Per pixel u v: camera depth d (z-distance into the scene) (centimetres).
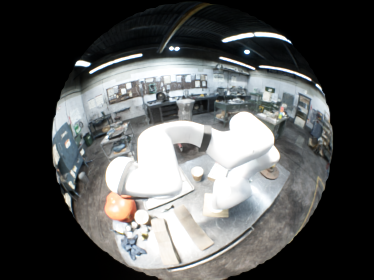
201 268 50.2
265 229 82.8
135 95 405.7
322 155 153.0
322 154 157.0
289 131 333.7
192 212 60.5
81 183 140.7
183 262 28.4
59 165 65.9
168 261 24.9
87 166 194.0
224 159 18.6
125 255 22.3
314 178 109.4
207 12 96.9
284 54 206.4
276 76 426.7
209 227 50.2
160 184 13.0
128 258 20.6
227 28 186.0
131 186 13.1
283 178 71.7
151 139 16.5
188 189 77.3
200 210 61.5
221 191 42.9
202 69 486.7
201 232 42.2
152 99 459.5
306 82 224.5
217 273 36.1
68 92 116.2
